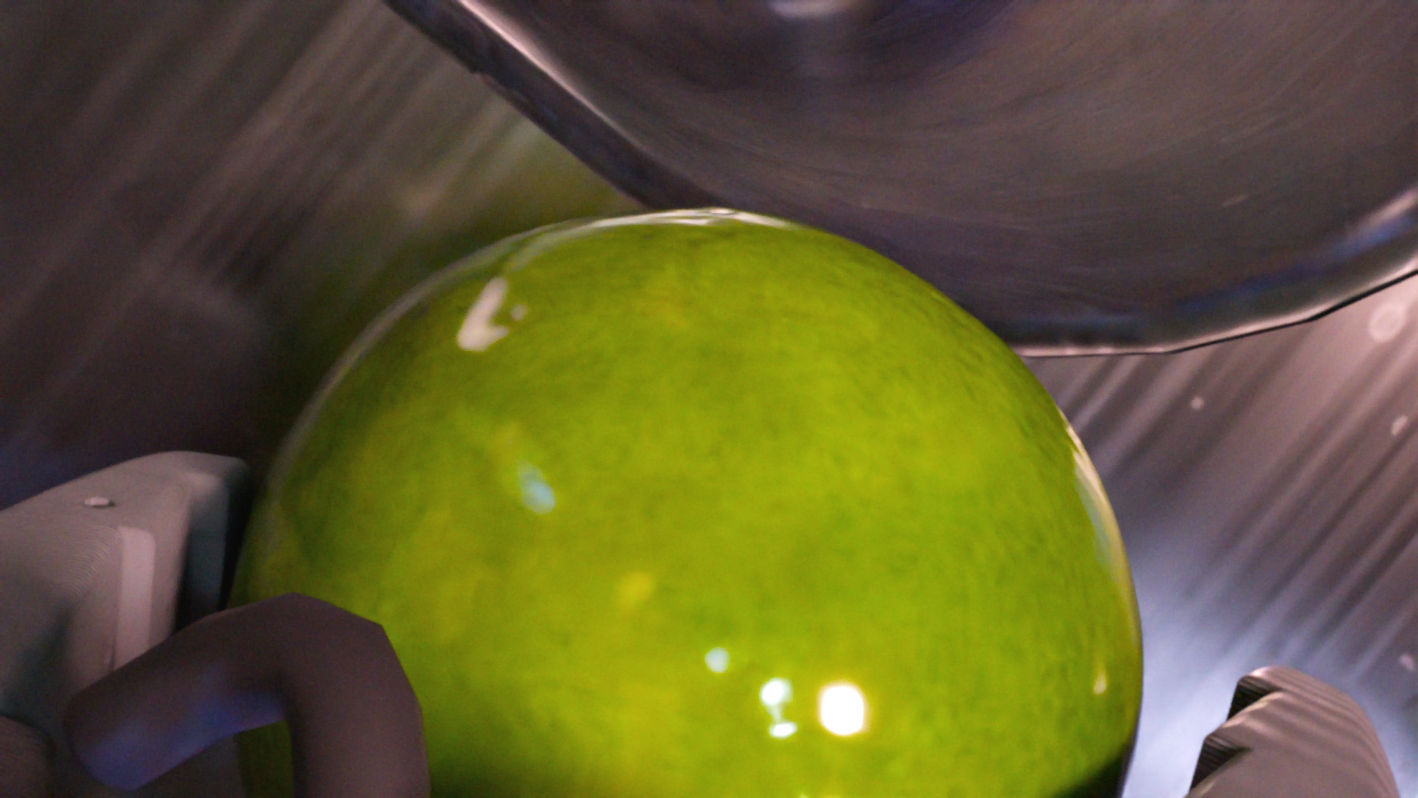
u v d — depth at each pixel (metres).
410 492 0.112
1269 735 0.119
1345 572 0.178
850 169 0.234
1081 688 0.115
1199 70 0.233
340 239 0.158
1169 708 0.178
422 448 0.114
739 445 0.109
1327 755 0.119
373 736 0.081
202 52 0.153
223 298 0.157
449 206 0.159
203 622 0.090
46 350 0.156
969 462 0.114
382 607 0.111
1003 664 0.110
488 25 0.165
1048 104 0.250
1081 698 0.115
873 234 0.193
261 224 0.156
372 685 0.083
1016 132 0.245
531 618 0.107
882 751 0.106
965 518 0.112
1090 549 0.119
